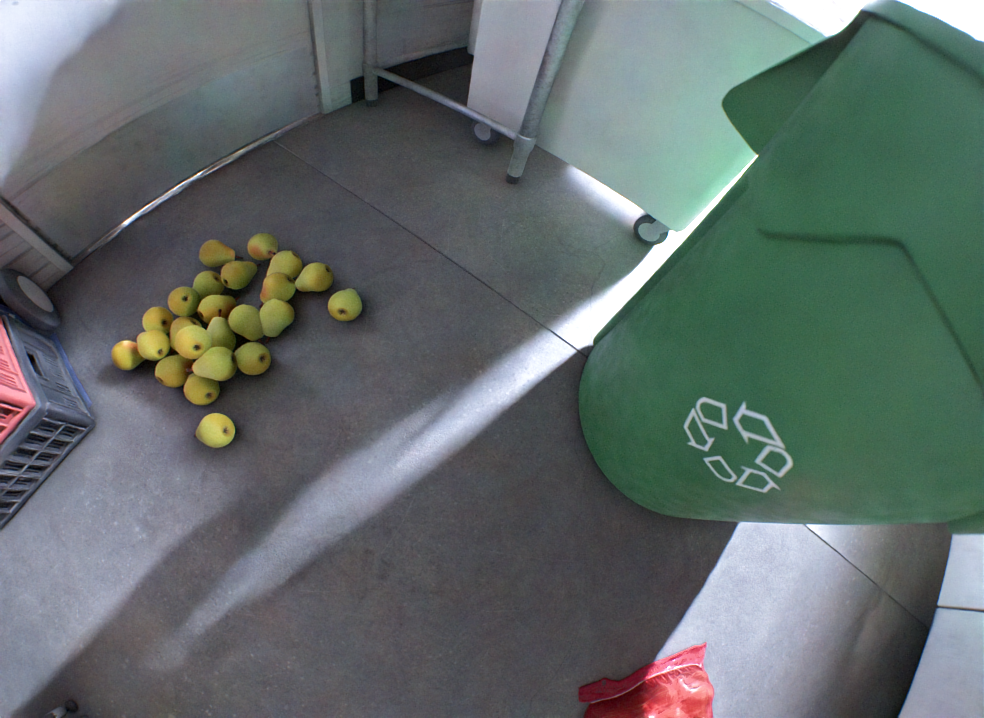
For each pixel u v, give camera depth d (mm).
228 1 534
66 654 344
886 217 171
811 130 234
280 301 700
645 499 648
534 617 591
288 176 915
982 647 366
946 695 353
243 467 612
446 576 602
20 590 365
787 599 661
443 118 1127
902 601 683
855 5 2146
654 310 529
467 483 682
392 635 536
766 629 623
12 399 352
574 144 874
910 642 621
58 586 401
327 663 488
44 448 447
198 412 633
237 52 668
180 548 518
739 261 344
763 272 307
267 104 871
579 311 886
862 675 570
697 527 713
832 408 252
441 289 845
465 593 593
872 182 176
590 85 715
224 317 689
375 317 789
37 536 428
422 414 722
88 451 538
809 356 264
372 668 500
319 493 623
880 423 215
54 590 395
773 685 556
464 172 1021
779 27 399
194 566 511
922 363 174
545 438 745
